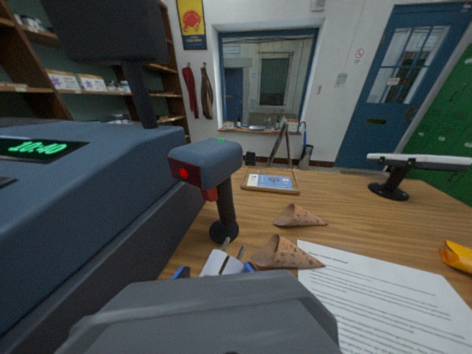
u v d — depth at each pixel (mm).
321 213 323
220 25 2070
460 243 260
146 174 173
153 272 188
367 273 211
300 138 2636
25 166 125
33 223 90
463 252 217
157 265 195
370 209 338
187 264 219
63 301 101
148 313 55
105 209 131
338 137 2520
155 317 54
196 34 2118
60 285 108
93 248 125
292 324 51
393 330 159
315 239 263
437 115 1918
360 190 409
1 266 80
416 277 208
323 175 487
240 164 193
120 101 1791
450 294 190
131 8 142
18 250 86
